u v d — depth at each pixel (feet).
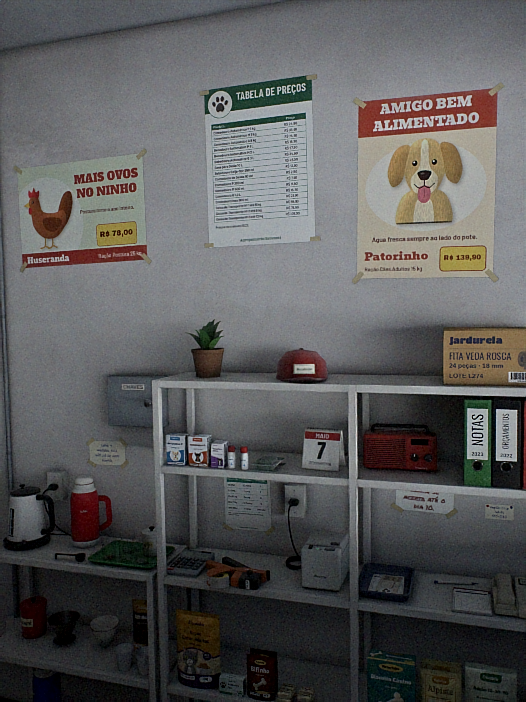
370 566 7.299
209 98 7.791
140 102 8.091
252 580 6.872
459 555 7.220
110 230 8.344
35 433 8.939
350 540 6.528
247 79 7.629
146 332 8.283
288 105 7.488
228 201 7.802
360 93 7.223
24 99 8.630
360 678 7.424
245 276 7.803
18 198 8.767
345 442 7.548
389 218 7.210
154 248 8.166
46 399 8.843
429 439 6.648
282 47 7.469
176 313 8.129
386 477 6.516
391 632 7.526
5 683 9.406
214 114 7.784
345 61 7.252
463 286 7.013
